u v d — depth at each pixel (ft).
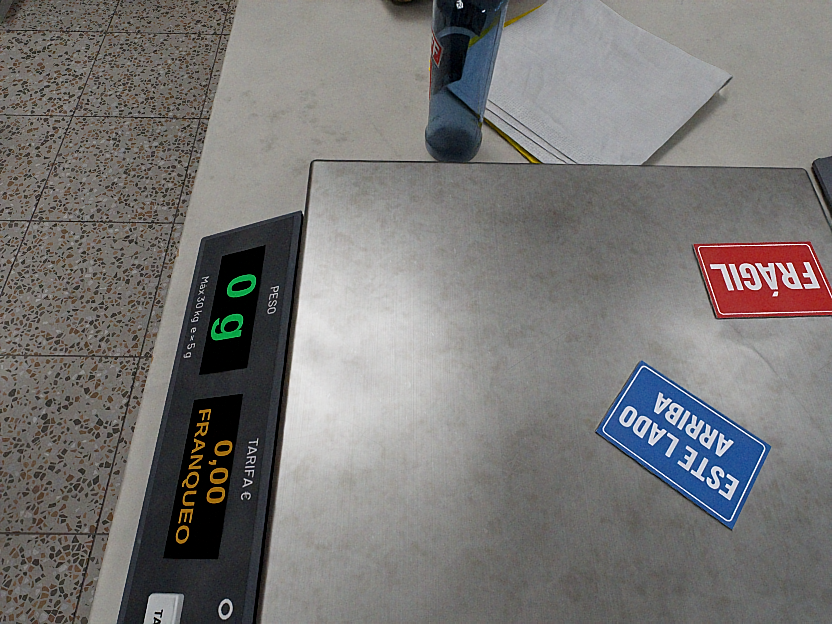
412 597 0.618
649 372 0.745
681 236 0.856
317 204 0.872
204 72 5.471
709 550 0.646
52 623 3.255
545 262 0.829
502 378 0.742
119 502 0.836
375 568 0.631
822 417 0.724
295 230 0.880
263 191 1.119
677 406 0.724
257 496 0.691
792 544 0.651
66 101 5.250
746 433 0.709
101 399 3.895
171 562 0.704
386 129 1.205
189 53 5.597
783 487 0.682
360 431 0.704
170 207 4.689
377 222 0.858
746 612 0.617
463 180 0.901
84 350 4.066
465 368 0.747
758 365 0.757
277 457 0.690
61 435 3.772
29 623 3.253
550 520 0.659
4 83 5.347
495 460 0.690
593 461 0.692
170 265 4.421
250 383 0.778
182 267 1.031
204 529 0.702
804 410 0.728
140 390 3.931
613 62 1.279
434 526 0.653
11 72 5.420
